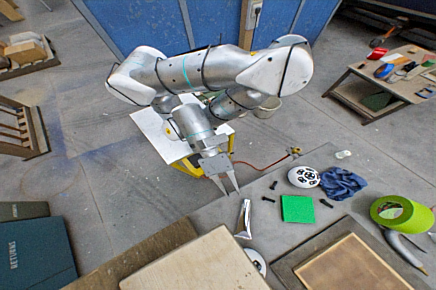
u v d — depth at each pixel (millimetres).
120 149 1663
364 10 2881
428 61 1160
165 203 1380
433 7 1665
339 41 2445
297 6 1537
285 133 1678
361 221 509
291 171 542
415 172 1424
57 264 1039
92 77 2260
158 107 572
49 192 1469
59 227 1208
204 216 535
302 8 1586
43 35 2672
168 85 359
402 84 1309
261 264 408
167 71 335
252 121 1771
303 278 426
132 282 169
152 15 1070
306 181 496
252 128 1725
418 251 466
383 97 1445
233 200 556
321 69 2148
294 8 1542
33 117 1881
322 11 1746
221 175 1482
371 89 1736
